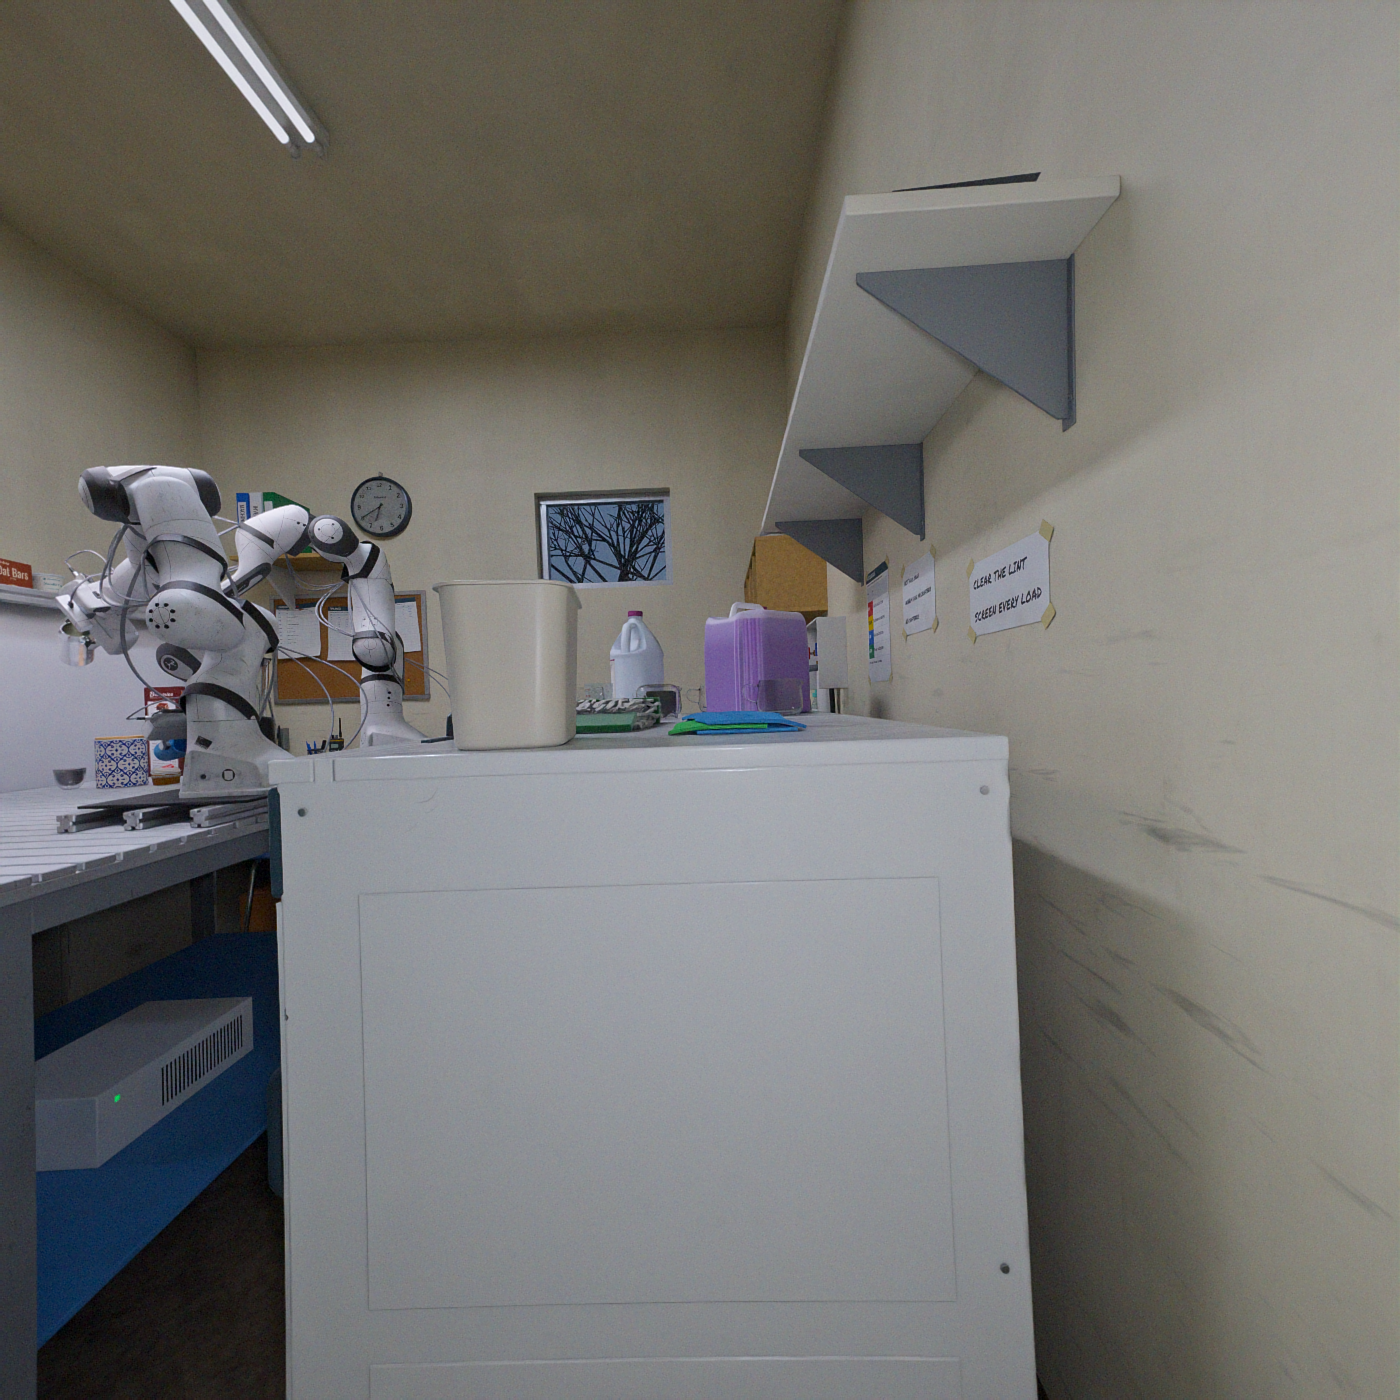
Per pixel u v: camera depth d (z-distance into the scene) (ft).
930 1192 2.011
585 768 2.028
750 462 10.895
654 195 8.012
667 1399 2.039
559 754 2.029
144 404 10.074
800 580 7.549
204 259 8.961
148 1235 3.409
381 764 2.044
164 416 10.418
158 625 3.883
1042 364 2.382
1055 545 2.512
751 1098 2.021
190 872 3.498
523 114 6.900
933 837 2.003
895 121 4.425
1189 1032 1.897
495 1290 2.049
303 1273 2.070
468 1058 2.042
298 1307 2.072
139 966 7.556
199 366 11.109
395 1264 2.056
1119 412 2.108
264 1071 4.850
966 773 1.998
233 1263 4.148
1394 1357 1.382
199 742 4.119
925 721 4.138
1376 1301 1.408
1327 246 1.417
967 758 1.997
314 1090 2.062
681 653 10.966
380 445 11.050
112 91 6.624
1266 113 1.564
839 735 2.274
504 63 6.372
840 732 2.444
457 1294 2.052
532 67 6.415
